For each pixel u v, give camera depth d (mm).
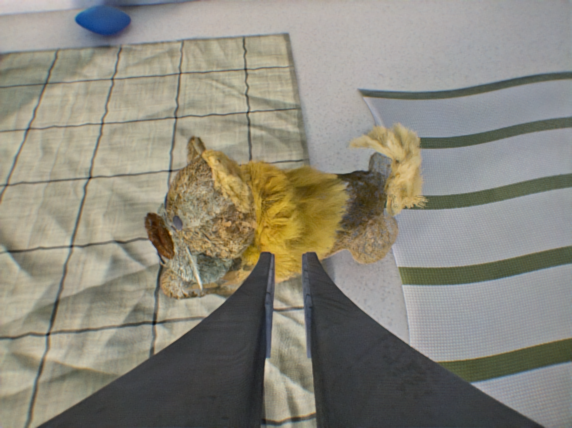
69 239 249
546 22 381
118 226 254
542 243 242
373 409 64
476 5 401
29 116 316
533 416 189
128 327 216
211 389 69
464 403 65
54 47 371
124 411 63
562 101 315
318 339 87
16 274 236
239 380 72
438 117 306
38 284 231
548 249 240
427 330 212
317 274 121
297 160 284
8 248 246
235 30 382
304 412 191
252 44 367
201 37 377
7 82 341
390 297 225
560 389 195
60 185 274
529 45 361
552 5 399
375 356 79
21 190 272
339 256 240
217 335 86
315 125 306
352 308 99
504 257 237
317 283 114
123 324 217
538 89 323
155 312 221
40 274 235
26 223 256
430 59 351
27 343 212
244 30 382
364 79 337
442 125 301
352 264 237
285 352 207
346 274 233
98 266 238
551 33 371
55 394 198
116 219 257
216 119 310
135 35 380
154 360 77
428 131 298
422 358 78
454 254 238
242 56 356
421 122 303
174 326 216
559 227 248
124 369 204
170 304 223
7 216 260
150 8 408
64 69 350
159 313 220
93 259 241
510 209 257
